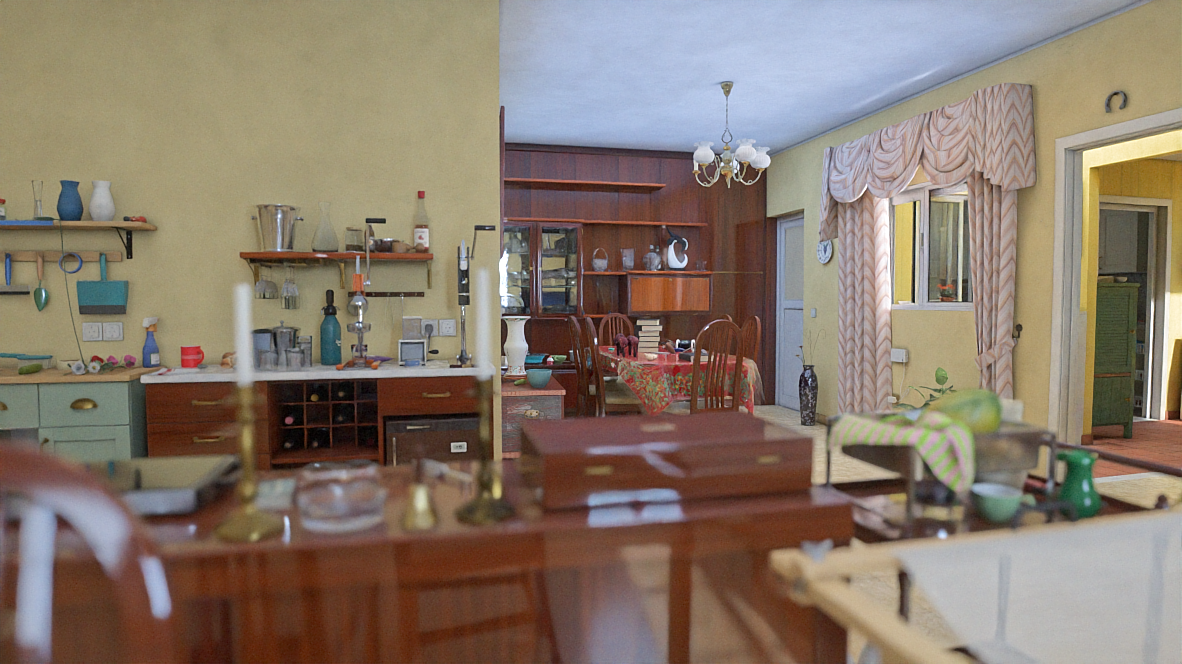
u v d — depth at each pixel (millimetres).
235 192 3143
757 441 1164
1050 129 3948
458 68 3354
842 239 5884
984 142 4131
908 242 5619
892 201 5499
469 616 994
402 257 3096
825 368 6347
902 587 1198
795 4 3550
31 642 534
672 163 7147
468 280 3174
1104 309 5420
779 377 7485
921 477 1288
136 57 3014
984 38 3963
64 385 2646
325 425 3041
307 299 3241
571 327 5445
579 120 5913
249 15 3118
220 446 2764
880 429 1344
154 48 3029
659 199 7131
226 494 1169
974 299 4399
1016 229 4160
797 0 3501
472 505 1054
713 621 1087
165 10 3032
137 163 3038
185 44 3060
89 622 874
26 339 2962
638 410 4795
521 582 1010
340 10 3211
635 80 4826
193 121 3085
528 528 1003
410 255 3104
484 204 3417
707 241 7279
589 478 1097
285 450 3010
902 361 5238
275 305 3208
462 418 3020
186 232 3101
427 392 2952
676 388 4247
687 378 4253
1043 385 4034
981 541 981
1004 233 4147
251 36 3125
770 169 7317
